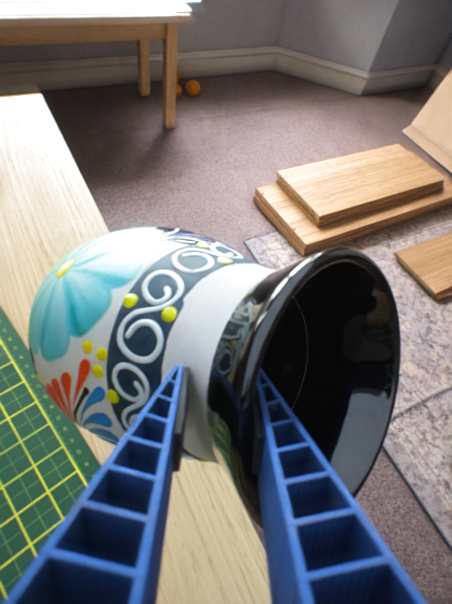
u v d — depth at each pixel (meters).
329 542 0.072
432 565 0.890
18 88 1.764
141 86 1.887
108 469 0.078
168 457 0.085
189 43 1.991
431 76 2.472
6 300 0.411
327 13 2.059
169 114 1.733
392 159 1.721
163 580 0.291
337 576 0.060
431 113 1.997
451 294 1.409
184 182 1.576
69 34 1.337
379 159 1.706
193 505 0.322
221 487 0.334
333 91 2.274
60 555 0.059
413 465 1.013
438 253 1.487
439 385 1.170
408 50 2.231
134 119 1.793
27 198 0.504
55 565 0.060
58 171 0.545
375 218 1.511
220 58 2.116
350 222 1.475
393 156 1.738
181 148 1.713
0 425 0.334
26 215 0.487
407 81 2.402
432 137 2.002
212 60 2.101
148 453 0.086
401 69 2.312
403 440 1.049
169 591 0.287
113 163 1.580
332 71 2.241
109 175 1.532
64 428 0.340
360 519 0.070
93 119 1.743
